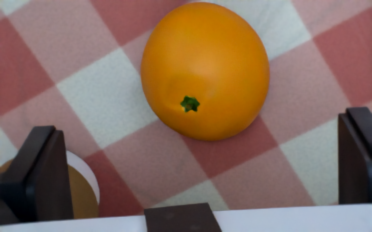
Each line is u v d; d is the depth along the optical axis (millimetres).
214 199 348
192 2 291
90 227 130
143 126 338
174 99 277
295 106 323
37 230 131
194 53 270
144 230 126
